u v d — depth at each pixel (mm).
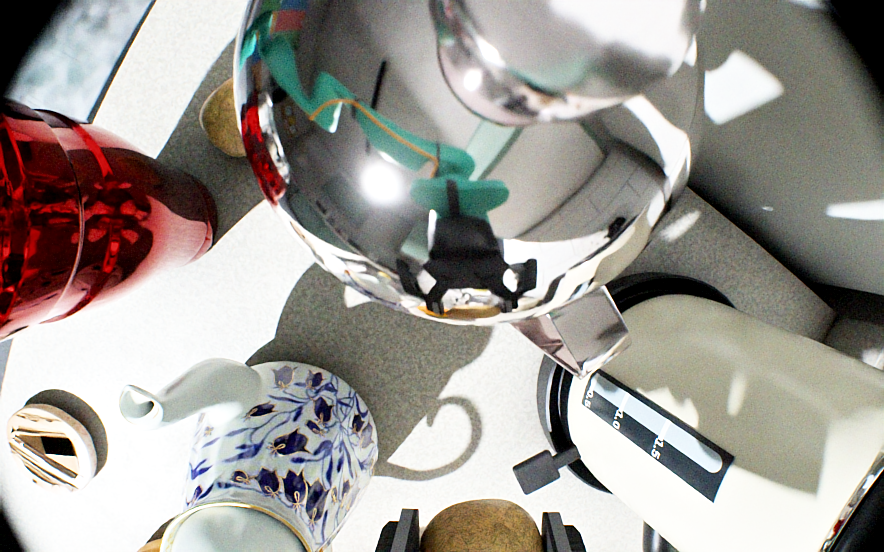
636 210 76
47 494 289
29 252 103
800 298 346
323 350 298
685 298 276
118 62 404
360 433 261
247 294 285
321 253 82
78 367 277
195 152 264
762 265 335
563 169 66
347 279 86
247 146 79
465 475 331
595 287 91
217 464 197
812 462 140
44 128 114
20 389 272
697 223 320
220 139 228
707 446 181
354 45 60
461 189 66
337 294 293
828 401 153
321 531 204
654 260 320
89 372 278
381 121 63
